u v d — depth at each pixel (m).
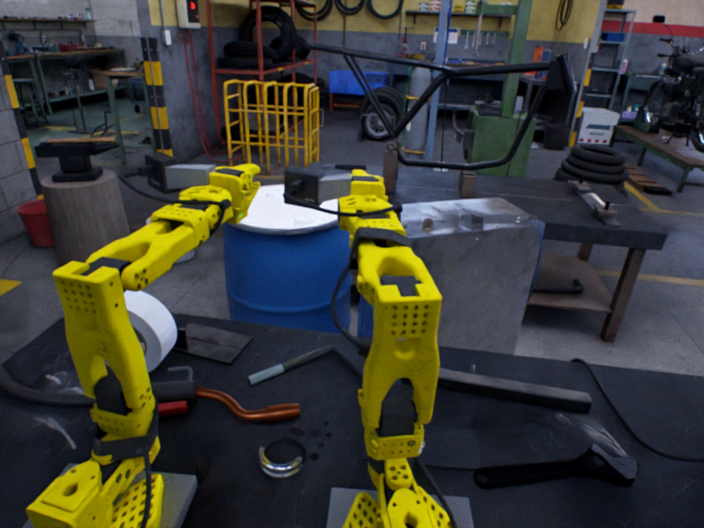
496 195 2.237
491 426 0.590
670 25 6.990
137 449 0.427
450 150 5.658
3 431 0.548
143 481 0.454
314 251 1.449
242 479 0.506
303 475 0.514
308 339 0.742
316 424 0.583
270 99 6.717
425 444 0.555
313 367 0.681
